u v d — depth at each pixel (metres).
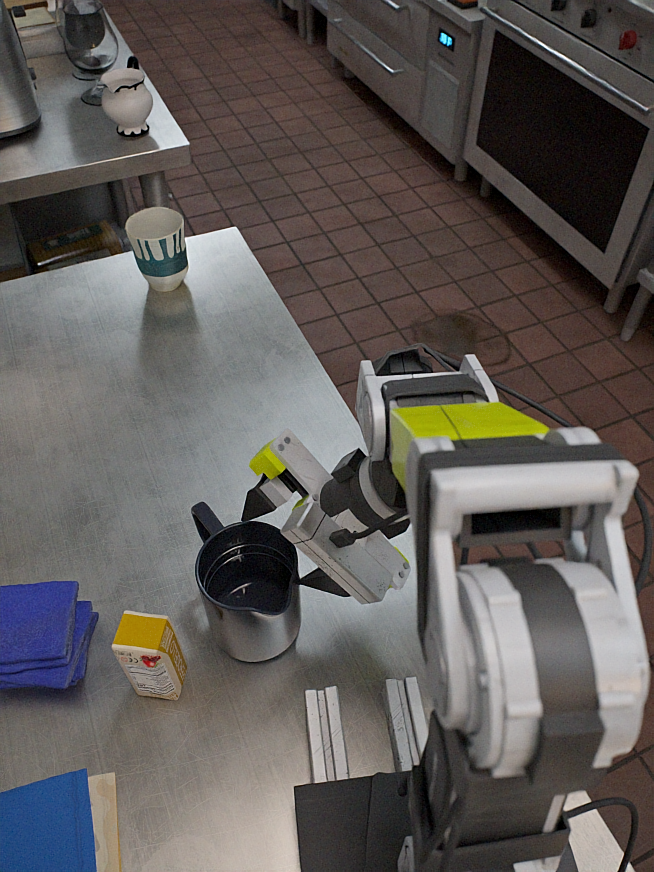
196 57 3.710
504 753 0.254
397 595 0.699
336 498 0.546
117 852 0.550
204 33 3.928
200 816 0.569
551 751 0.248
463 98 2.556
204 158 3.010
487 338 2.257
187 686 0.639
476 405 0.400
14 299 1.001
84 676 0.622
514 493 0.267
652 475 1.899
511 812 0.338
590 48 1.954
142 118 1.249
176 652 0.591
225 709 0.625
